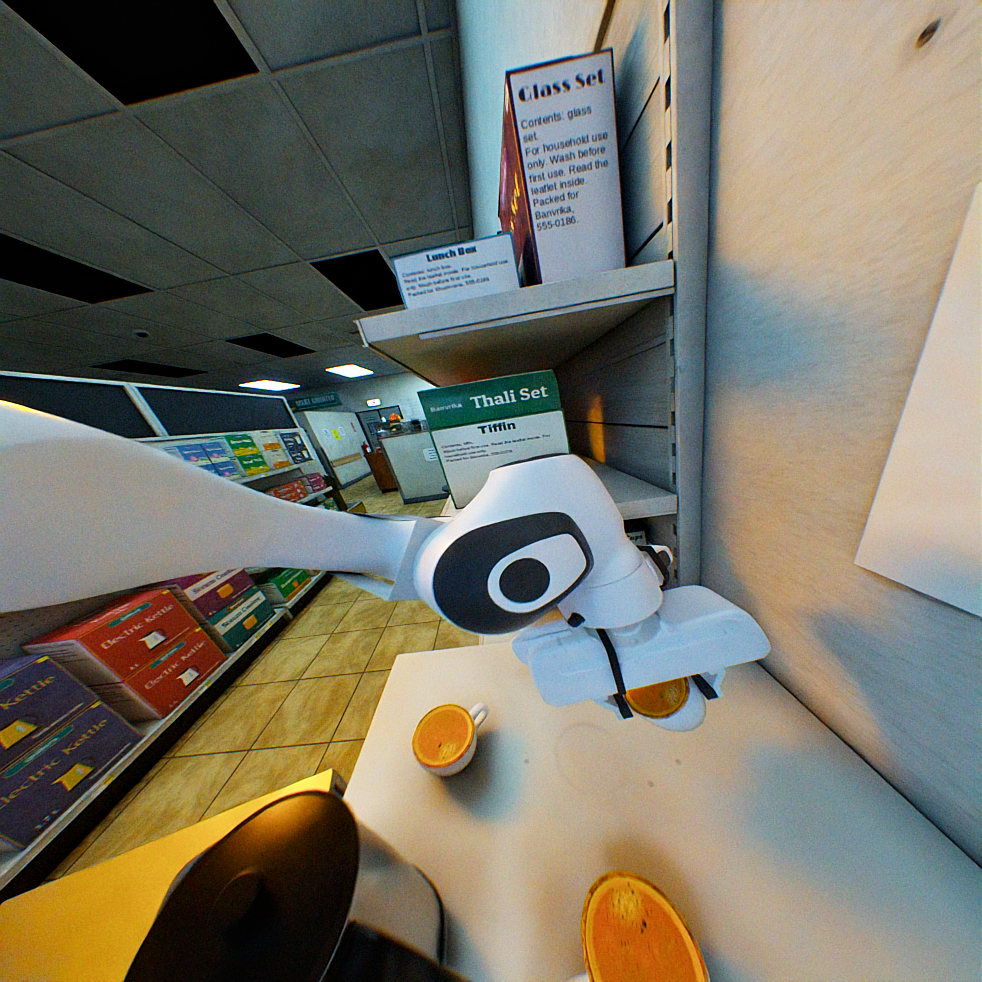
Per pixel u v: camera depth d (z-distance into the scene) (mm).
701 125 258
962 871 202
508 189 408
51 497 104
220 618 1423
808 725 298
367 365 6222
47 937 338
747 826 238
